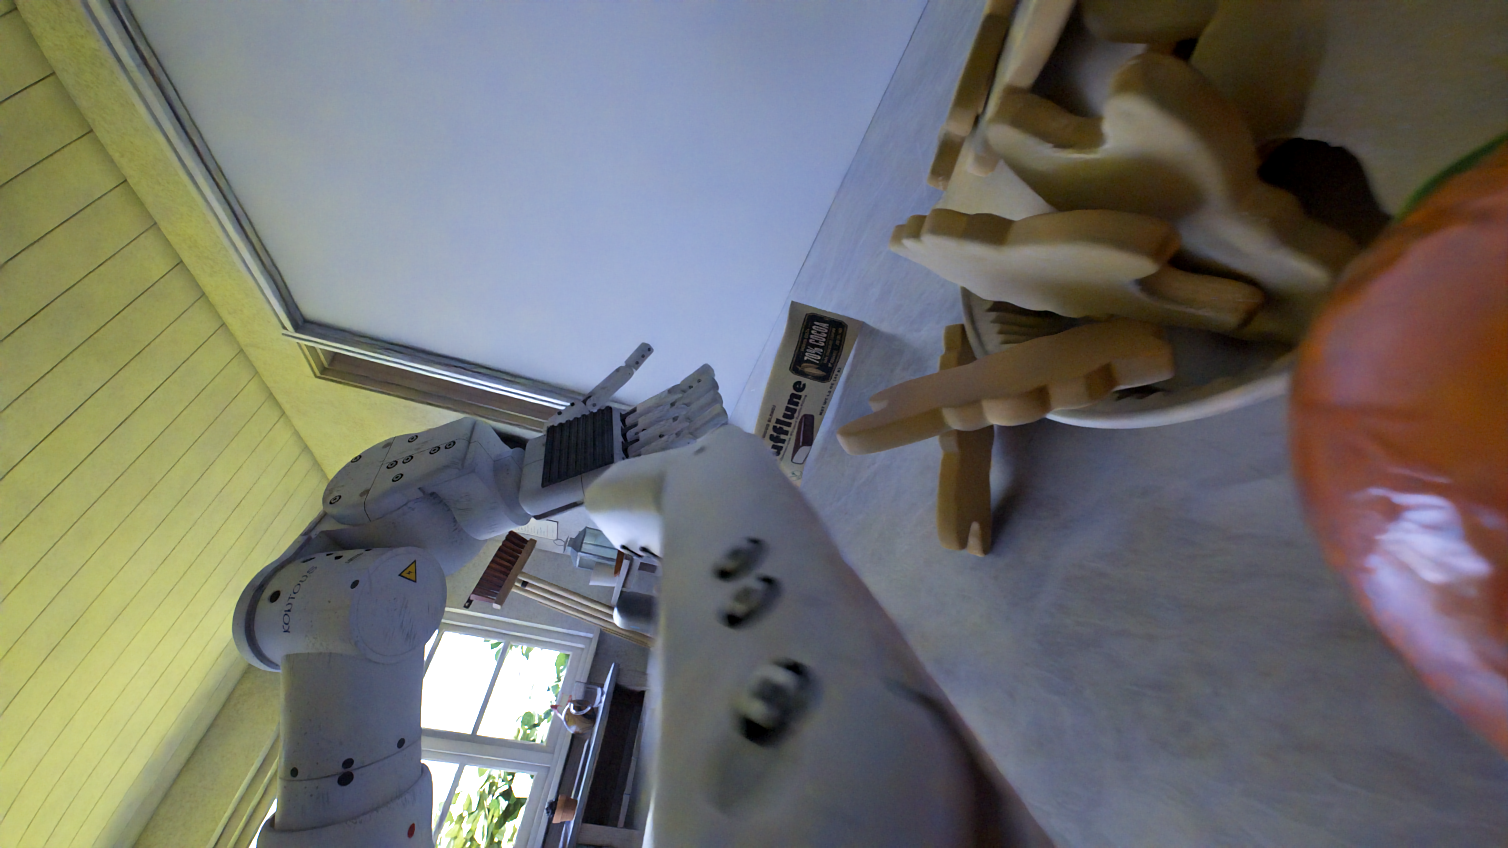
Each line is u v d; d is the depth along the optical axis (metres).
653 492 0.069
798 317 0.457
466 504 0.429
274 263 0.925
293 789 0.352
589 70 0.621
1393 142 0.092
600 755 2.402
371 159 0.745
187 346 1.575
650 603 0.251
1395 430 0.051
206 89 0.694
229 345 1.715
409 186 0.772
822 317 0.462
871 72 0.591
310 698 0.361
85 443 1.379
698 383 0.469
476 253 0.858
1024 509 0.214
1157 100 0.092
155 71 0.672
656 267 0.842
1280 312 0.120
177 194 1.322
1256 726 0.123
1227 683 0.131
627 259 0.835
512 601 2.679
